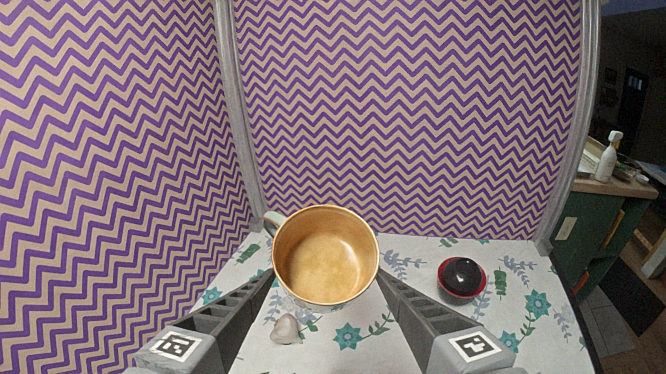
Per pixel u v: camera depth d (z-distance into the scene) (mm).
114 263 284
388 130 534
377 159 577
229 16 469
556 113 373
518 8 299
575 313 294
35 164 148
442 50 410
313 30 462
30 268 130
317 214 197
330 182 647
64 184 198
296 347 388
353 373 333
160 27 322
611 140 422
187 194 471
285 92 555
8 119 100
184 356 51
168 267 411
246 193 702
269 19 469
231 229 635
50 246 168
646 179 398
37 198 153
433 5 366
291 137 612
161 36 332
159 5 299
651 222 979
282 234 181
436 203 588
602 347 491
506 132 445
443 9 364
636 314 481
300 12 446
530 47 332
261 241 684
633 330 427
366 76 486
